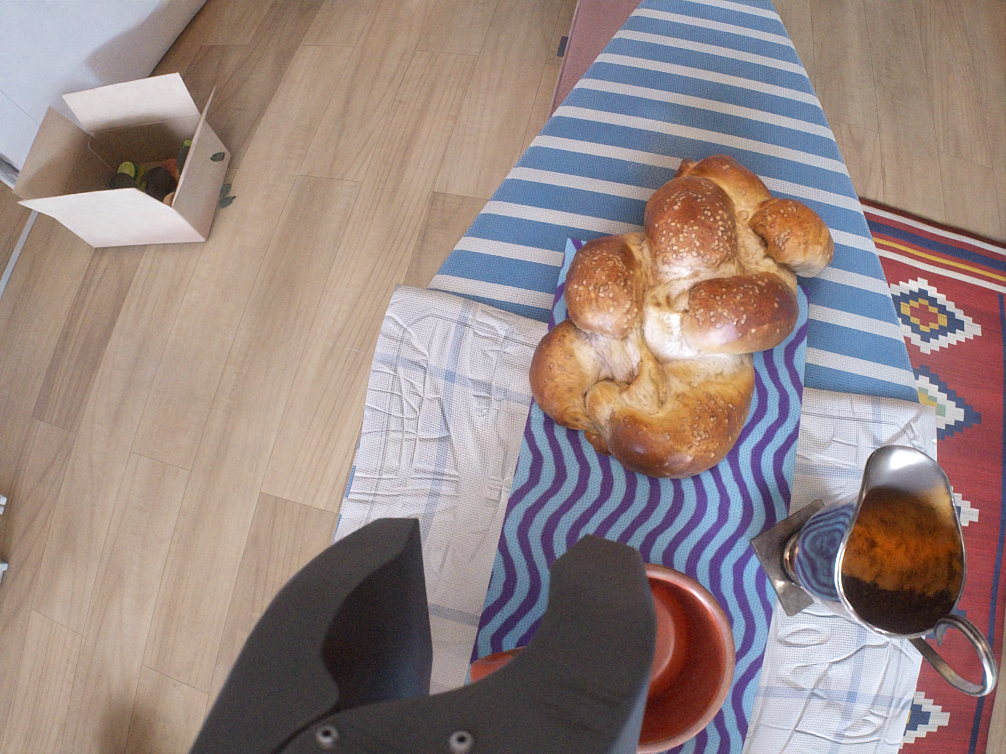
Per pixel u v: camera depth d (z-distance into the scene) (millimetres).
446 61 1582
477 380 382
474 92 1542
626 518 351
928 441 347
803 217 330
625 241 353
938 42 1511
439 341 391
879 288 378
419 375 385
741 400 320
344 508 369
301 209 1482
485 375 382
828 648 320
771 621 328
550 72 1543
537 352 351
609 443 336
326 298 1406
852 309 376
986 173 1374
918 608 237
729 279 311
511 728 95
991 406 1202
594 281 321
